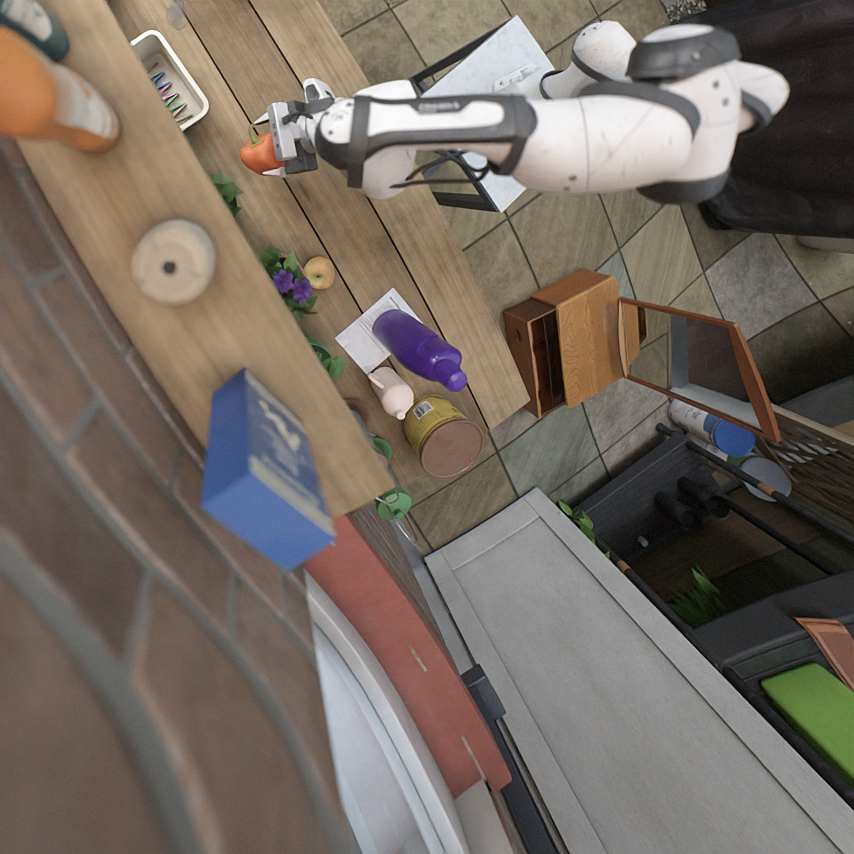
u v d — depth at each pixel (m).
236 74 0.822
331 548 0.587
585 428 1.704
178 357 0.393
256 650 0.231
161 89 0.817
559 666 1.119
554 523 1.458
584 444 1.702
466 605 1.354
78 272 0.382
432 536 1.693
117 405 0.307
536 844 0.585
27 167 0.403
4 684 0.110
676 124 0.275
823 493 1.495
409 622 0.584
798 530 1.560
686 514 1.500
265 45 0.823
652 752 0.990
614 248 1.721
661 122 0.282
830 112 1.226
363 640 0.584
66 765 0.114
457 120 0.382
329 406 0.393
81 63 0.398
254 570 0.311
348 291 0.817
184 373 0.393
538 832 0.589
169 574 0.219
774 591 1.477
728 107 0.285
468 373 0.813
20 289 0.278
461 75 0.906
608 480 1.699
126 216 0.396
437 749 0.580
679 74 0.295
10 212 0.322
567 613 1.196
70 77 0.317
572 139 0.334
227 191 0.656
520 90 0.813
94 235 0.395
